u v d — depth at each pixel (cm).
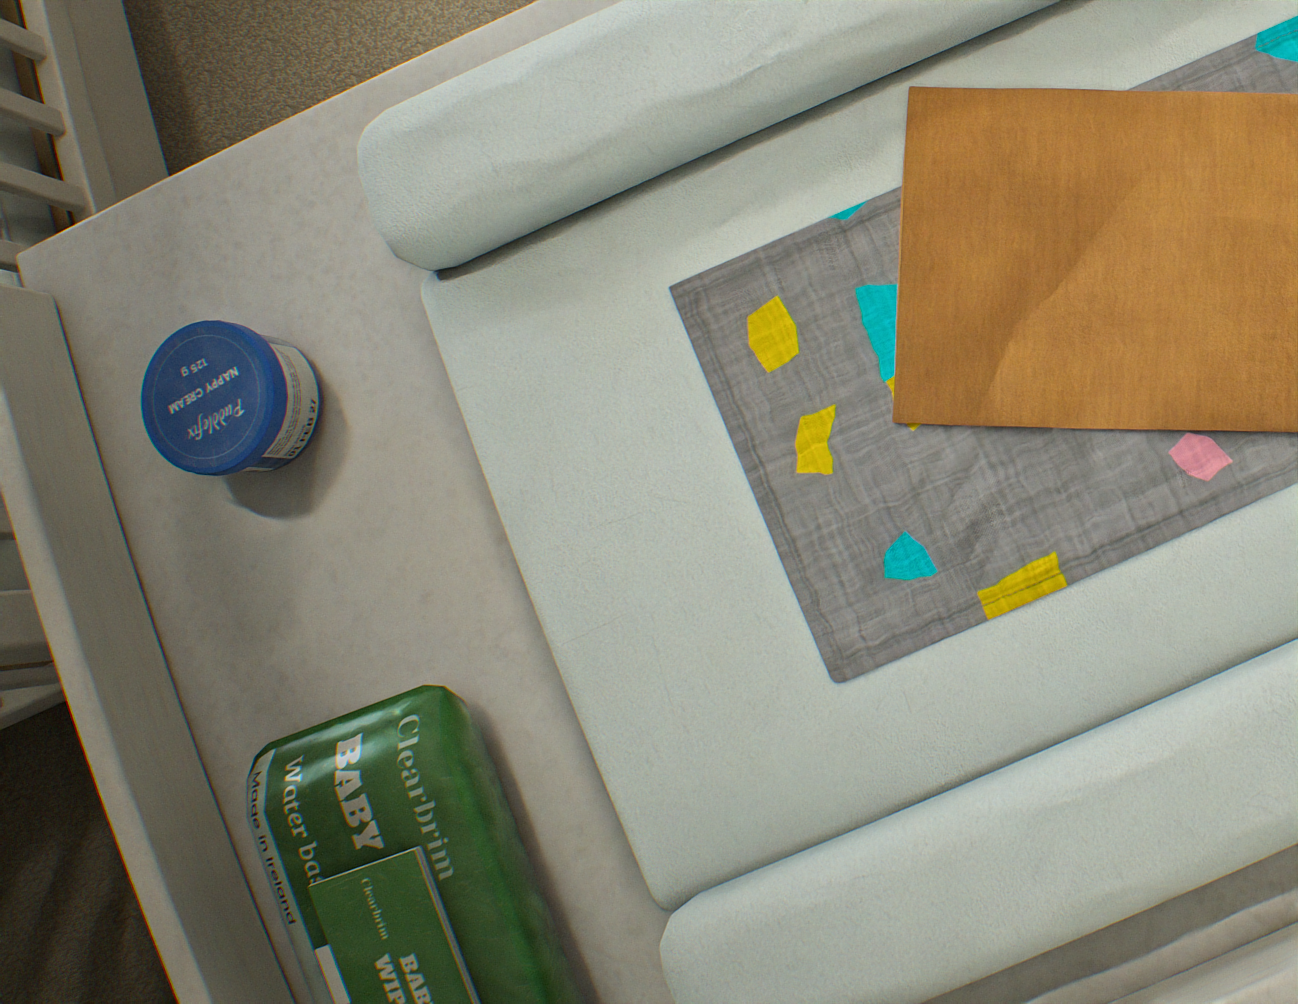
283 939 66.6
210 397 65.2
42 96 129.2
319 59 161.7
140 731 64.1
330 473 69.9
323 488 69.8
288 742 65.6
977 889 61.7
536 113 66.5
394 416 70.3
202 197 71.9
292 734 65.7
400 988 61.0
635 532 67.4
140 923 147.7
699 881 65.1
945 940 61.3
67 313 71.0
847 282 68.9
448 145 66.3
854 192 69.6
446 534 69.5
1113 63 70.5
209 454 64.8
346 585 69.1
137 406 70.3
